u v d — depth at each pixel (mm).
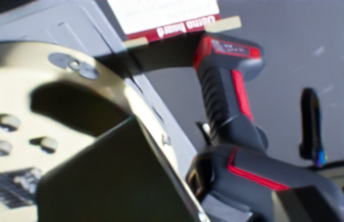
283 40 416
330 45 418
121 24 410
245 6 388
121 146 65
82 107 433
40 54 412
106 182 60
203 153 317
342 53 425
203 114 509
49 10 396
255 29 407
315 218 63
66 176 66
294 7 386
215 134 355
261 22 401
